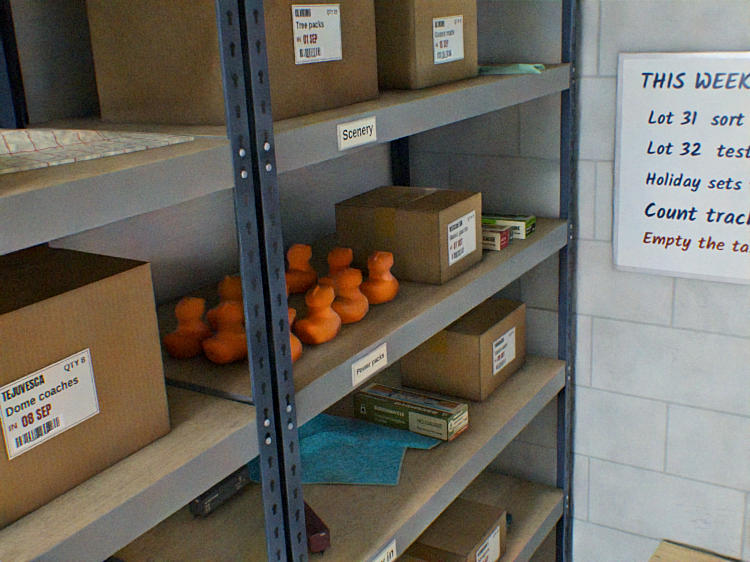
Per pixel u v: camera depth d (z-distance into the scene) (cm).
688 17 203.4
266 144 119.7
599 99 219.1
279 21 131.8
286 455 132.2
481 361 213.0
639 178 217.7
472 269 188.8
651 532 243.7
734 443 224.9
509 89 184.9
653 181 216.2
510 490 249.5
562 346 237.2
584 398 243.3
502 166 237.3
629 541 248.0
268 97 119.3
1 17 137.9
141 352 116.0
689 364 225.4
